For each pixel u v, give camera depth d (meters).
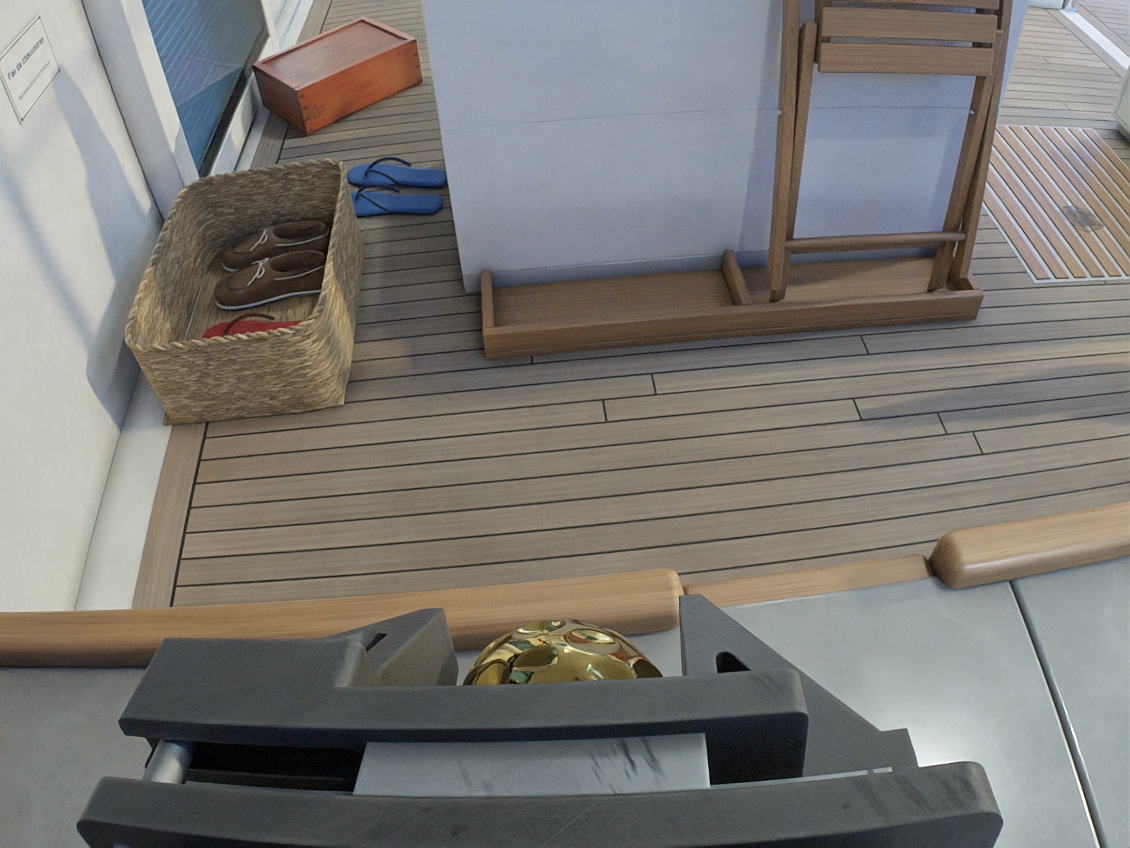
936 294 1.656
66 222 1.404
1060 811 0.241
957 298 1.654
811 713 0.121
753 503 1.432
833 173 1.641
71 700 0.281
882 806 0.078
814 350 1.660
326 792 0.096
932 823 0.075
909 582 0.304
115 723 0.275
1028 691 0.271
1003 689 0.273
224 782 0.103
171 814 0.084
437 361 1.677
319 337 1.491
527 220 1.673
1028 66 2.510
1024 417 1.528
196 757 0.105
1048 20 2.799
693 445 1.518
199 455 1.545
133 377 1.671
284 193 1.844
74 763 0.264
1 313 1.181
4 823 0.247
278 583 1.361
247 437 1.569
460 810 0.084
